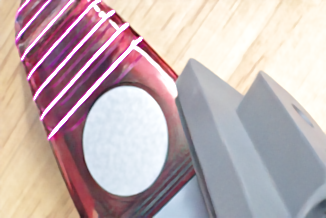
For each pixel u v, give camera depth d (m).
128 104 0.081
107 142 0.081
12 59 0.103
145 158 0.079
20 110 0.105
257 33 0.114
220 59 0.114
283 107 0.052
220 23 0.112
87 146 0.081
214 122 0.052
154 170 0.079
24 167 0.108
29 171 0.109
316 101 0.122
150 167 0.079
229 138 0.050
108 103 0.082
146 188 0.079
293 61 0.118
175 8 0.109
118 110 0.081
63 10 0.085
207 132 0.053
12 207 0.109
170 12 0.109
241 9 0.112
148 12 0.108
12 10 0.100
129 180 0.079
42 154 0.109
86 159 0.081
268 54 0.116
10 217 0.110
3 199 0.109
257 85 0.060
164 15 0.109
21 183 0.109
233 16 0.112
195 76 0.063
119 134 0.080
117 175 0.080
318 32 0.118
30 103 0.106
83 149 0.081
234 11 0.112
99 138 0.081
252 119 0.058
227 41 0.113
